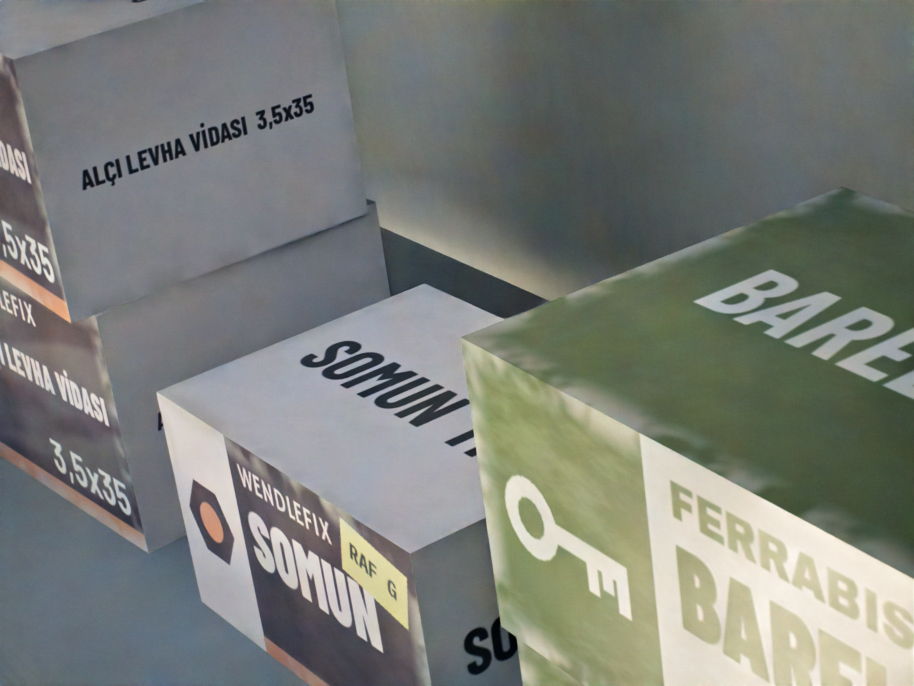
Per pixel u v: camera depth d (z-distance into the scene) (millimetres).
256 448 466
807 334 344
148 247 526
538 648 376
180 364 541
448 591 424
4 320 573
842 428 313
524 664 388
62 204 508
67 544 561
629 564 337
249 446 467
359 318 523
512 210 715
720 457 310
